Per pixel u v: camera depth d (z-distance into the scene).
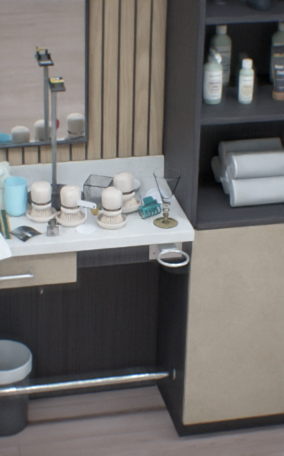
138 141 4.116
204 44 4.029
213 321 4.044
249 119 3.800
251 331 4.094
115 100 4.036
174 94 3.959
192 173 3.825
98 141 4.084
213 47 3.946
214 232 3.905
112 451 4.207
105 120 4.058
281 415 4.344
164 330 4.346
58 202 3.959
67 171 4.093
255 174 3.980
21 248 3.739
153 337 4.458
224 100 3.904
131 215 3.924
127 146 4.115
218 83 3.847
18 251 3.741
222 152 4.042
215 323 4.049
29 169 4.061
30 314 4.307
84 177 4.116
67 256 3.804
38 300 4.291
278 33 3.984
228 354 4.112
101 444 4.239
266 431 4.324
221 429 4.311
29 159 4.057
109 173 4.130
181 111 3.892
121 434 4.291
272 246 3.974
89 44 3.937
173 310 4.196
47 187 3.831
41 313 4.315
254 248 3.962
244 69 3.845
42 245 3.751
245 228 3.924
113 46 3.957
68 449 4.211
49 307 4.312
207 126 4.155
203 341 4.068
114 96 4.030
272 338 4.124
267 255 3.984
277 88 3.900
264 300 4.054
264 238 3.955
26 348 4.261
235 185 3.949
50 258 3.794
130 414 4.393
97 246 3.794
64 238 3.779
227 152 4.029
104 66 3.979
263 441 4.274
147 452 4.207
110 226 3.820
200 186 4.119
